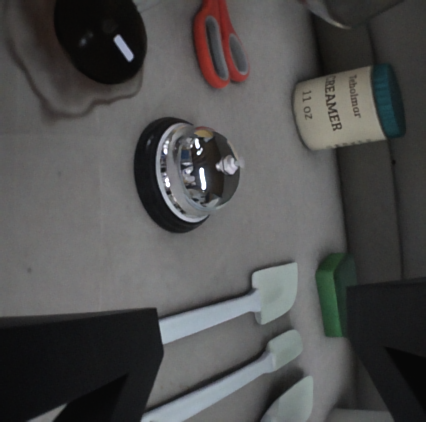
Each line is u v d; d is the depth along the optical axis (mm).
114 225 259
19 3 207
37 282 209
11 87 204
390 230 575
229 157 281
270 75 457
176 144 274
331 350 535
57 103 229
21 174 207
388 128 447
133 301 265
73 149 237
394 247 573
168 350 286
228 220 362
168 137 281
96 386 50
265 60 451
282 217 444
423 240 569
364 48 567
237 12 412
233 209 369
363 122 453
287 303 420
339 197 602
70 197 233
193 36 344
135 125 281
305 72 547
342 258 521
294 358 443
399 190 584
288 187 463
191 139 273
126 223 267
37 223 213
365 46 566
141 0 293
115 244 258
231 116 381
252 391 369
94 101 252
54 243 221
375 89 434
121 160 268
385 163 570
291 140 482
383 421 470
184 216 290
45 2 222
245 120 401
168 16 319
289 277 428
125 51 268
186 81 331
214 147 276
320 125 480
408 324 51
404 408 52
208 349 323
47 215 219
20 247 203
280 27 498
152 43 301
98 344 53
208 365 321
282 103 474
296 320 453
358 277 608
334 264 505
